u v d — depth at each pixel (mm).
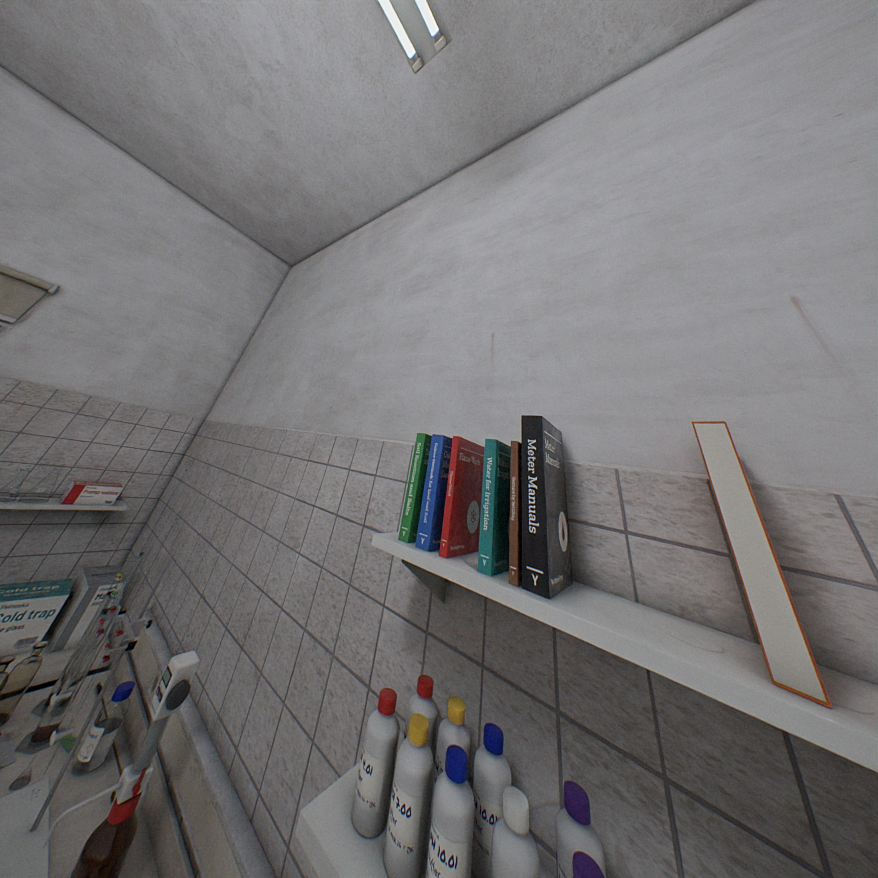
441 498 626
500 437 787
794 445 482
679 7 1100
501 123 1552
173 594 1303
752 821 350
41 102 1843
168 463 2039
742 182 753
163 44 1492
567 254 973
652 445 590
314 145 1843
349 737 635
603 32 1191
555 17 1177
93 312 1873
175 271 2268
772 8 993
